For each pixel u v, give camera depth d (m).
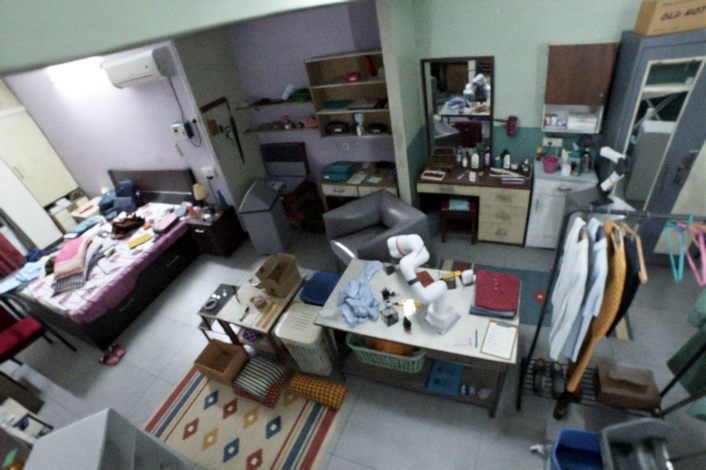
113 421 1.725
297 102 3.551
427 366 2.391
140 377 2.841
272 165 4.410
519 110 3.024
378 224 3.382
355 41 3.190
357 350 2.573
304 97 3.518
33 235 4.958
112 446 1.754
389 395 2.423
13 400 2.475
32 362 3.168
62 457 1.458
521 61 2.760
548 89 2.645
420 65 3.118
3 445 1.826
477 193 3.243
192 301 3.592
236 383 2.545
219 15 0.782
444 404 2.294
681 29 1.957
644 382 1.813
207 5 0.744
